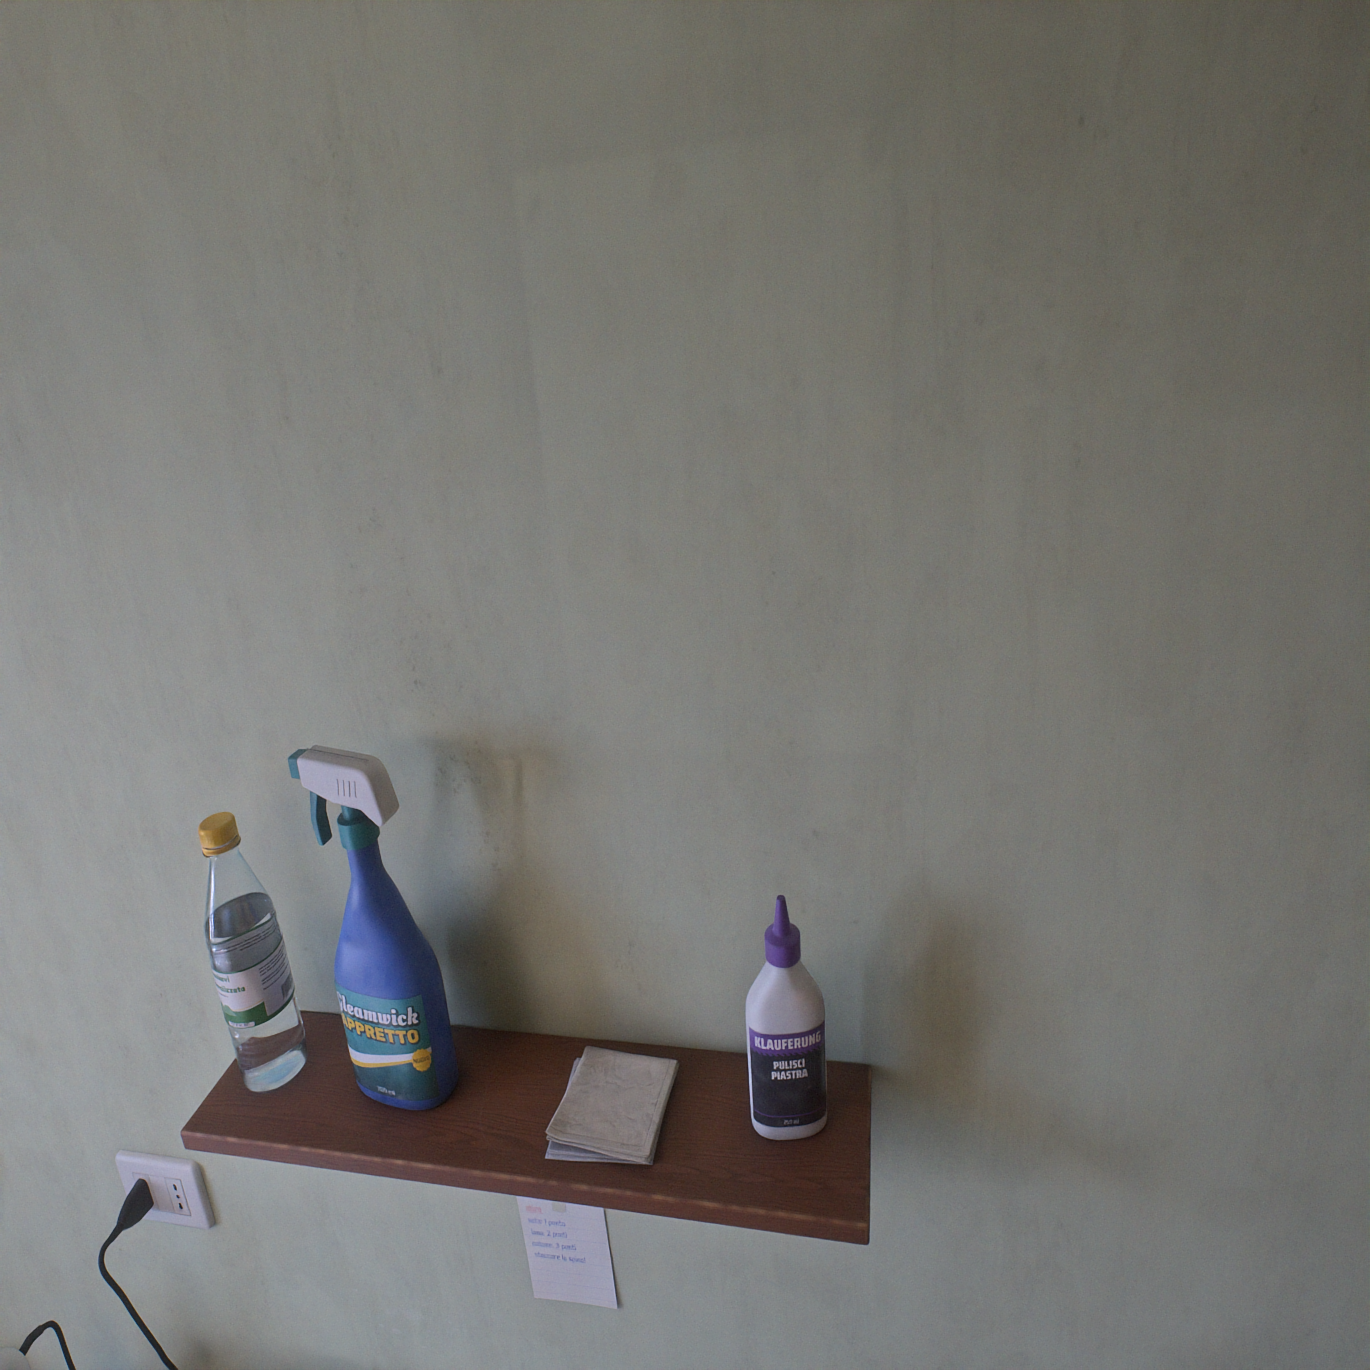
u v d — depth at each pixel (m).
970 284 0.607
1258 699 0.647
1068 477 0.630
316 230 0.697
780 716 0.735
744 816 0.771
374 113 0.660
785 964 0.713
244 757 0.874
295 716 0.845
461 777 0.824
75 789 0.938
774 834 0.769
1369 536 0.599
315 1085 0.870
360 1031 0.816
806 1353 0.951
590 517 0.719
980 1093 0.803
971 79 0.571
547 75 0.626
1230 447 0.601
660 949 0.833
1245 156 0.551
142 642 0.859
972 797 0.719
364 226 0.688
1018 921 0.743
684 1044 0.861
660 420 0.682
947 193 0.593
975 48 0.565
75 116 0.712
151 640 0.856
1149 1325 0.840
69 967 1.025
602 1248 0.970
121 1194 1.135
